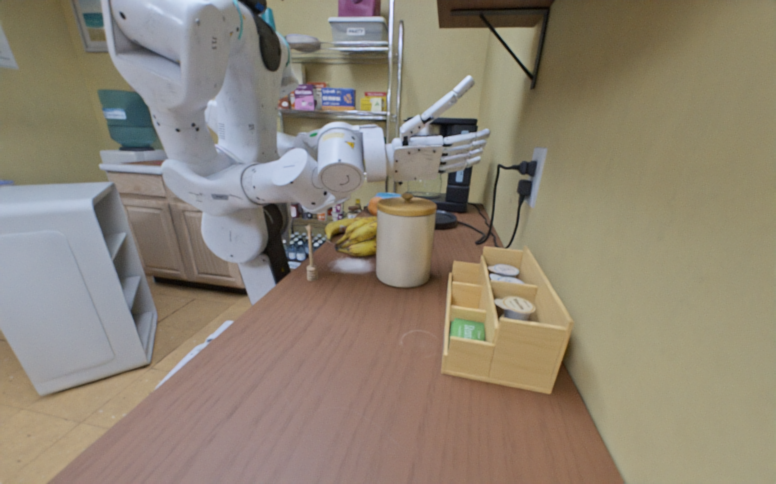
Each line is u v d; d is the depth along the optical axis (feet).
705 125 0.688
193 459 0.817
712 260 0.636
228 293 7.098
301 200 1.681
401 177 1.702
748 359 0.545
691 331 0.669
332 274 1.907
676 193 0.753
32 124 6.766
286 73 2.680
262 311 1.491
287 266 2.986
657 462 0.726
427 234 1.677
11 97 6.401
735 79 0.626
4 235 3.430
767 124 0.554
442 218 3.117
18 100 6.509
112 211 5.142
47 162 7.087
